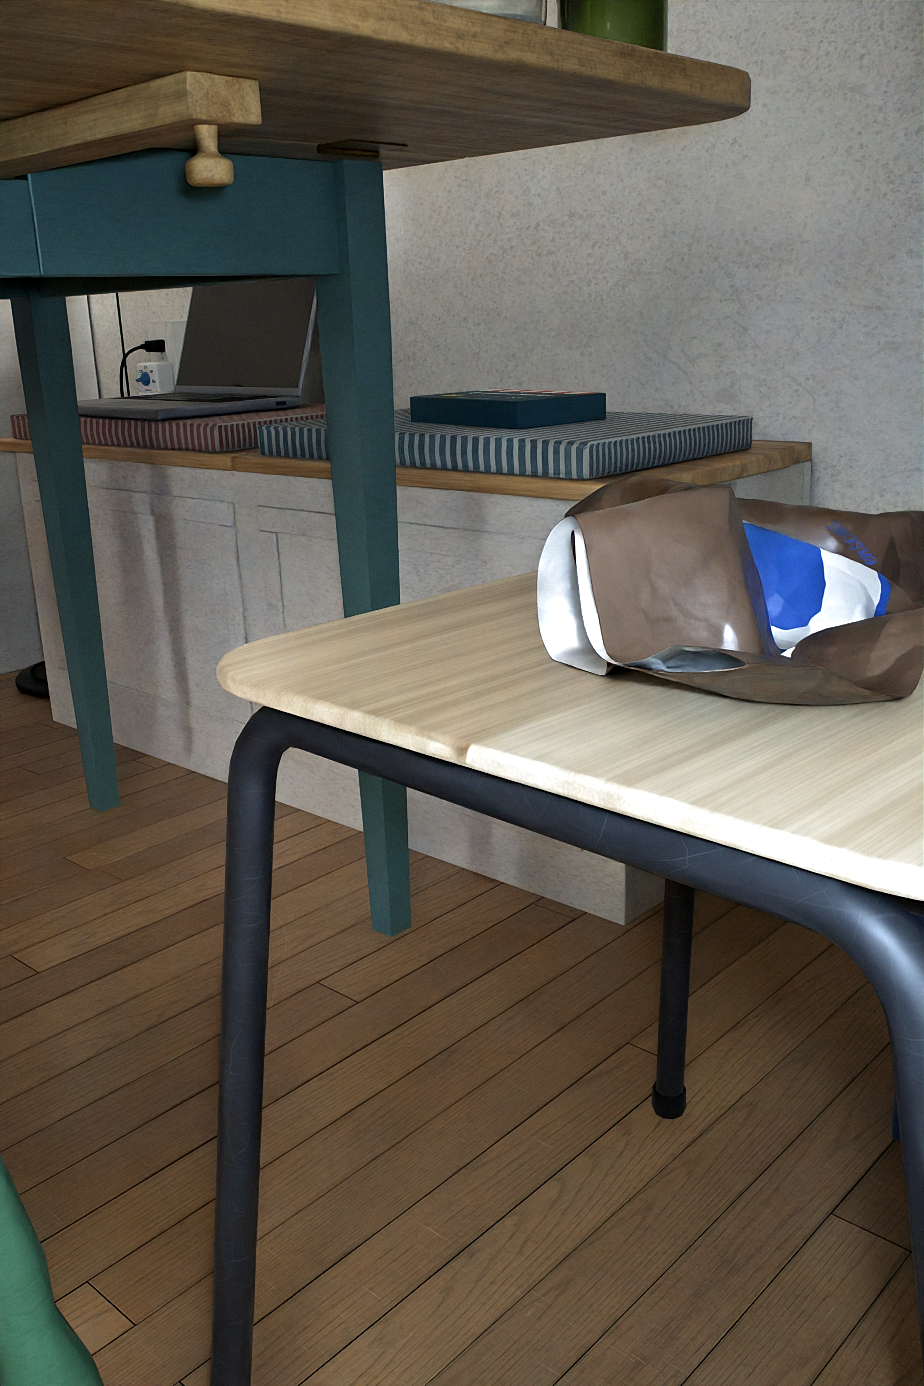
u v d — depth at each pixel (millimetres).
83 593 1520
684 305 1445
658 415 1362
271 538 1474
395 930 1249
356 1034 1079
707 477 1190
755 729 439
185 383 1902
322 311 1081
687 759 413
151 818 1571
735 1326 753
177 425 1545
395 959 1203
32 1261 486
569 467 1138
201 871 1413
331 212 1037
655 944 1211
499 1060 1033
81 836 1524
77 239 874
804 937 1213
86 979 1188
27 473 1843
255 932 582
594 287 1523
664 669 443
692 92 766
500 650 555
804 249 1330
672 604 463
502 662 536
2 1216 475
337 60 623
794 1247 815
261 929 584
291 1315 776
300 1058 1047
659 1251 816
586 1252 818
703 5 1339
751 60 1318
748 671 405
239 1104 609
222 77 645
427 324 1724
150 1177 907
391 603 1157
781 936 1216
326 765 1510
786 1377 716
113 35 549
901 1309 761
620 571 458
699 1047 1040
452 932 1251
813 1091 976
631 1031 1067
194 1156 929
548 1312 770
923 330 1266
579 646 541
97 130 692
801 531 610
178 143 892
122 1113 983
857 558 601
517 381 1641
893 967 337
